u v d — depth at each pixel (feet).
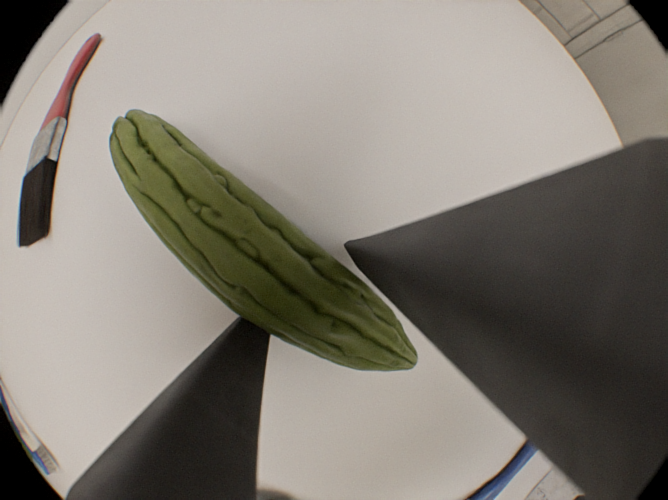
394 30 0.365
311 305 0.215
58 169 0.206
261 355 0.222
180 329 0.286
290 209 0.322
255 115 0.311
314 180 0.329
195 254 0.189
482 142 0.394
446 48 0.392
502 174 0.403
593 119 0.607
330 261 0.235
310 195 0.328
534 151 0.435
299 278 0.205
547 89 0.490
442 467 0.375
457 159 0.379
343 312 0.221
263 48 0.311
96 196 0.247
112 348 0.251
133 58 0.242
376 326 0.240
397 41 0.365
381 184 0.349
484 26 0.441
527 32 0.525
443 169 0.372
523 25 0.528
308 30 0.327
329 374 0.329
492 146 0.400
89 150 0.235
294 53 0.322
